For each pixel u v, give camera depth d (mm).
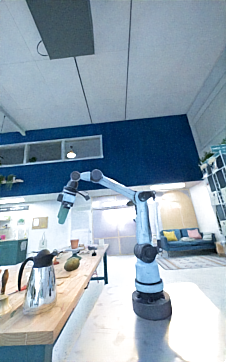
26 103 4616
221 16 2971
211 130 4251
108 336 425
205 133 4534
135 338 410
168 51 3507
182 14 2900
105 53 3452
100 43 3258
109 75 3957
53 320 491
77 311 1859
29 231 5750
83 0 1714
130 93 4540
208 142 4382
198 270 3062
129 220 5929
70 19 1861
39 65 3597
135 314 521
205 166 1342
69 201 607
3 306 564
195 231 4929
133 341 400
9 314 548
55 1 1706
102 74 3918
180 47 3444
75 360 355
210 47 3489
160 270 3250
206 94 4349
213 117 4123
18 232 5757
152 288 521
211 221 4630
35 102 4605
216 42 3400
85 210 10083
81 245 2127
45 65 3607
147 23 2992
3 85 4011
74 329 1526
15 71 3689
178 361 332
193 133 5217
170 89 4506
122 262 4239
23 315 534
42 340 435
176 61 3737
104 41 3229
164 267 3434
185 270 3124
